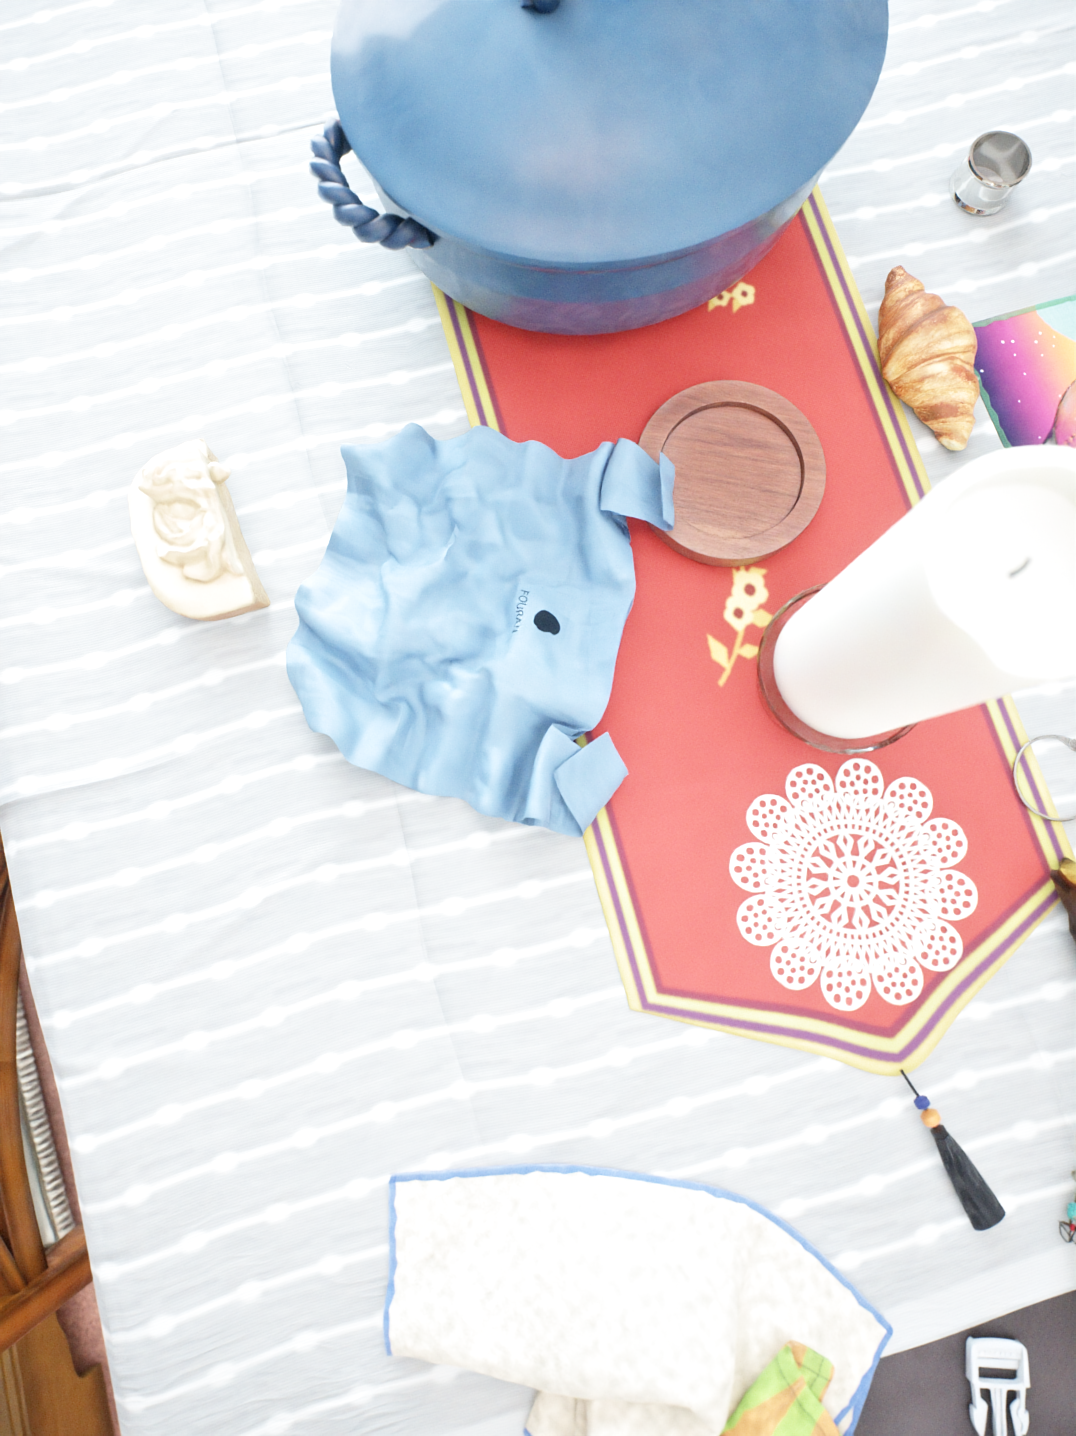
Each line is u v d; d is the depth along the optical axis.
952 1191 0.495
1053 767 0.540
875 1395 0.477
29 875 0.521
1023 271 0.604
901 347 0.556
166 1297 0.482
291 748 0.543
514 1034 0.511
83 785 0.532
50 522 0.565
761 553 0.545
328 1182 0.497
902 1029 0.510
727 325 0.596
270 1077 0.507
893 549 0.332
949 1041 0.510
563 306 0.522
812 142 0.475
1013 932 0.520
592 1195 0.484
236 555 0.537
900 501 0.572
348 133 0.482
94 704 0.544
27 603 0.548
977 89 0.632
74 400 0.586
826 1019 0.511
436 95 0.459
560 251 0.466
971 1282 0.486
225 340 0.596
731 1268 0.469
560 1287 0.460
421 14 0.465
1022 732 0.543
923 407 0.567
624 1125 0.502
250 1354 0.480
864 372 0.589
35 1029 1.241
